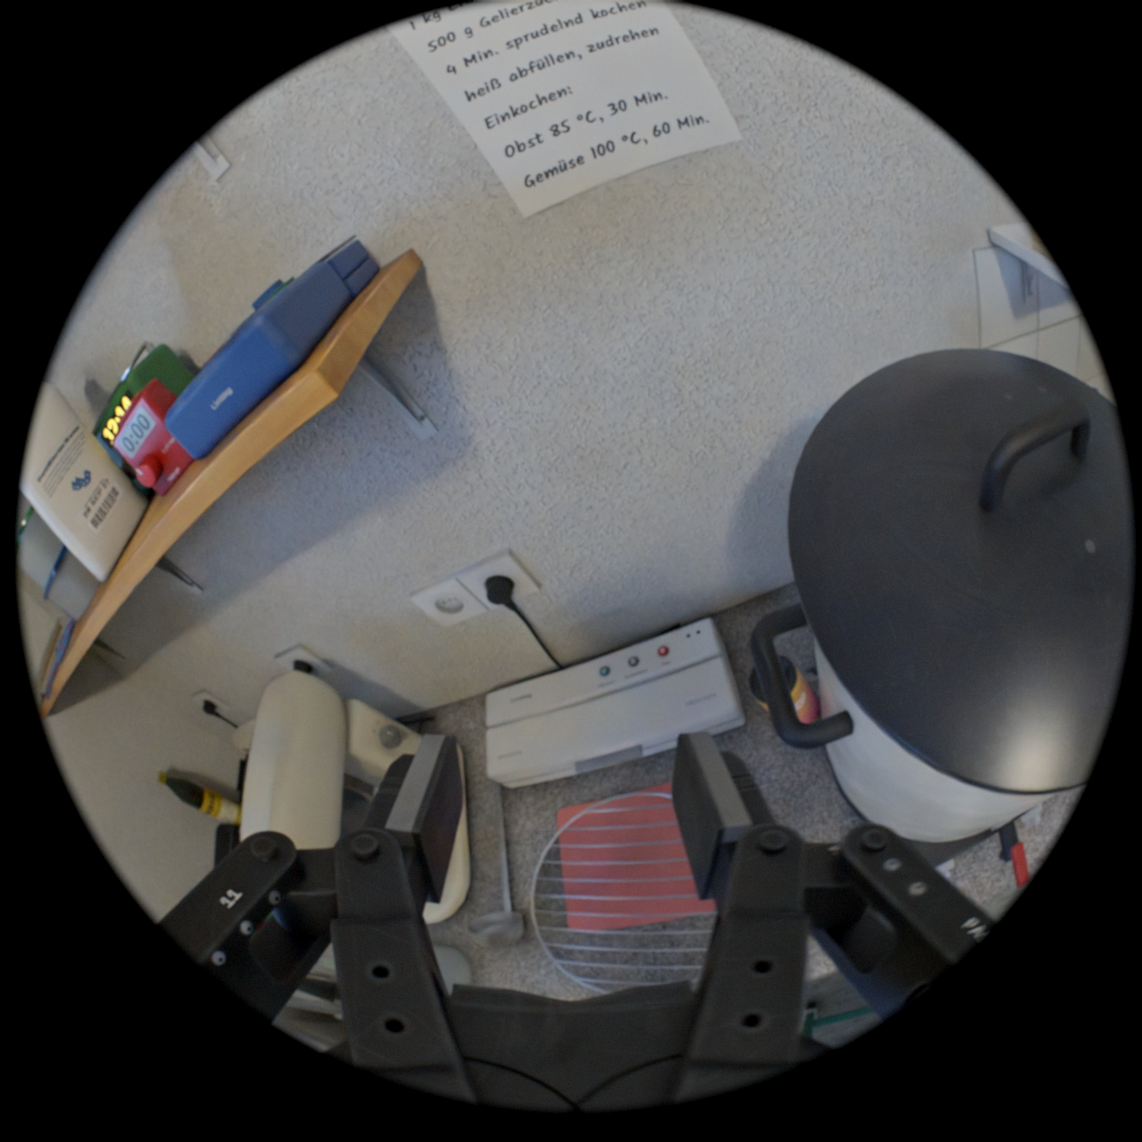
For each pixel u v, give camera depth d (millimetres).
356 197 323
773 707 303
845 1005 765
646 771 690
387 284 299
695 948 478
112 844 580
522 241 382
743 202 359
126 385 294
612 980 498
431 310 420
